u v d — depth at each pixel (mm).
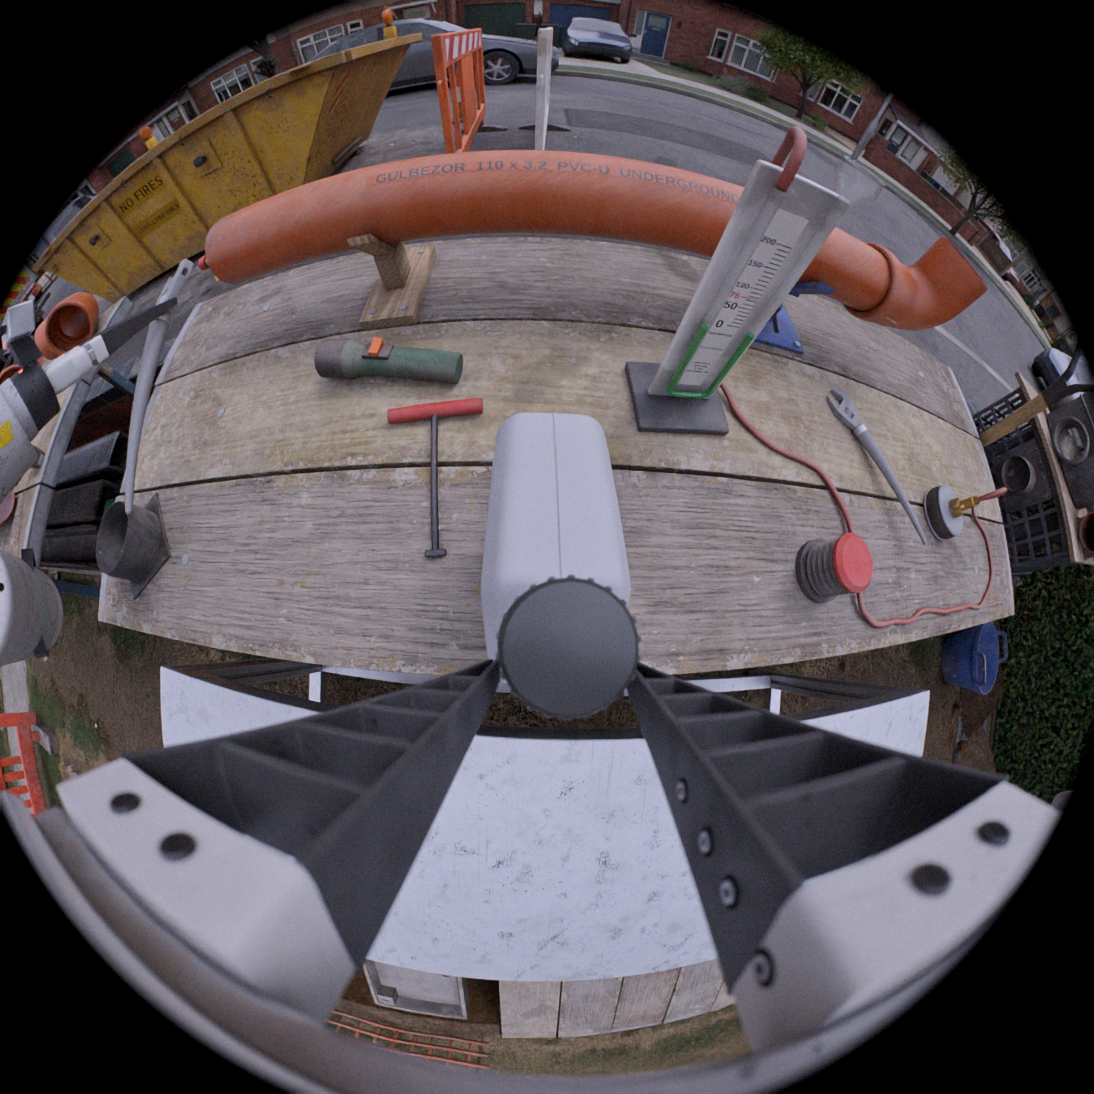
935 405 448
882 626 351
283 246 278
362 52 501
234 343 425
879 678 974
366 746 53
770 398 415
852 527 369
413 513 372
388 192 251
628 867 338
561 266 452
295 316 432
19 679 790
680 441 395
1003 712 866
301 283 449
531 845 344
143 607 341
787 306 461
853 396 428
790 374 427
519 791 358
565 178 252
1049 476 308
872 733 367
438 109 1947
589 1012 702
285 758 51
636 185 252
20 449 86
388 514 372
